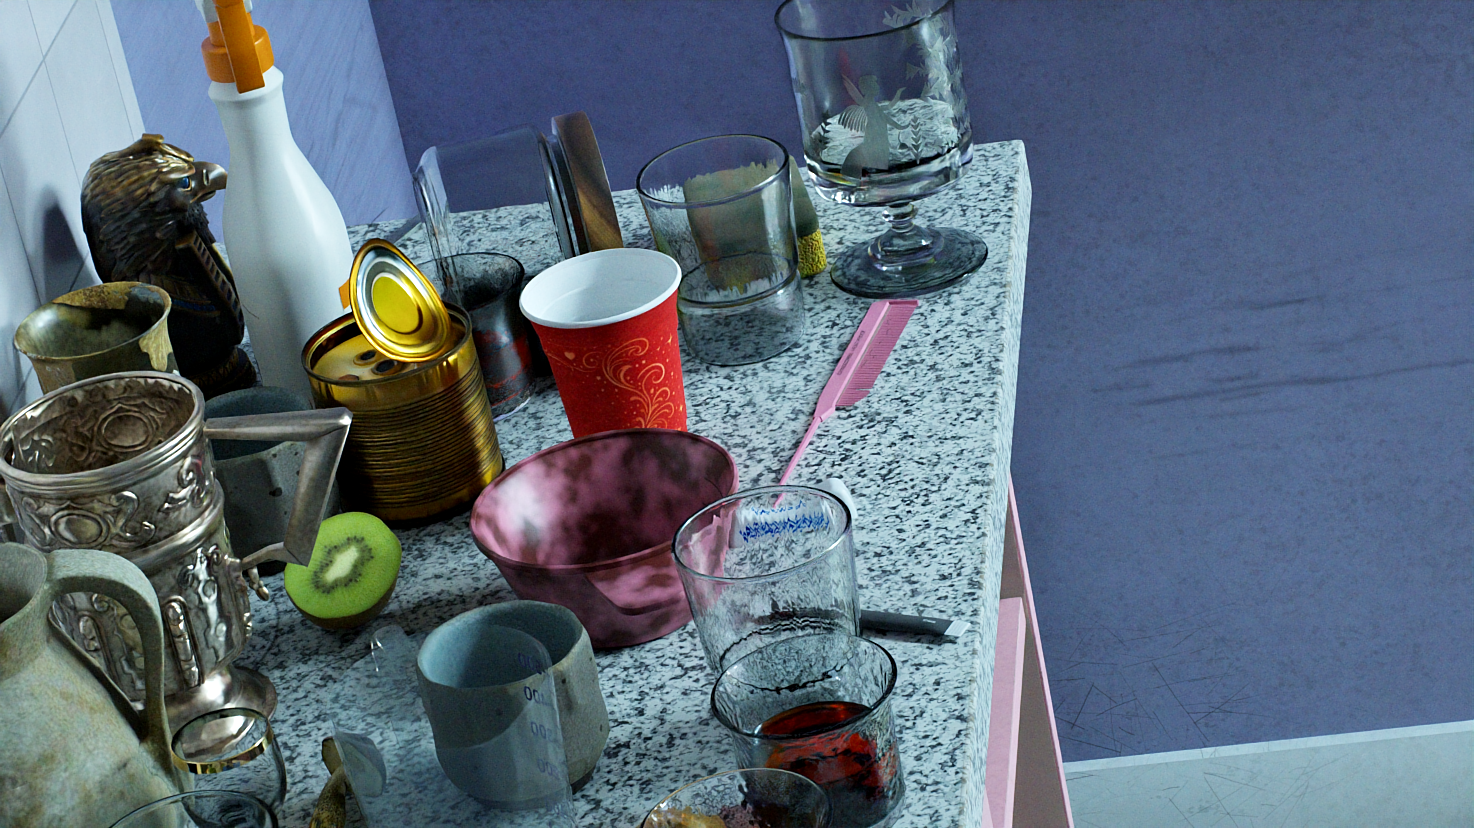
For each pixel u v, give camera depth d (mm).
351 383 2130
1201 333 3134
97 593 1826
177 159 2283
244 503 2119
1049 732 2599
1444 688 3260
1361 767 3283
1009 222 2343
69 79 2357
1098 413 3174
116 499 1932
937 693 1940
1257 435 3171
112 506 1934
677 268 2114
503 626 1942
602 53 3071
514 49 3075
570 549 2091
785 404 2208
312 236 2213
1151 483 3198
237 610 1999
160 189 2267
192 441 1952
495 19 3065
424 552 2141
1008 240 2325
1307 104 3040
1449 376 3133
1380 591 3225
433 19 3070
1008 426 2190
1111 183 3083
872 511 2095
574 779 1909
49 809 1814
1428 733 3271
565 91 3088
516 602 1938
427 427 2143
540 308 2134
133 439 2020
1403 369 3134
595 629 2014
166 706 2006
